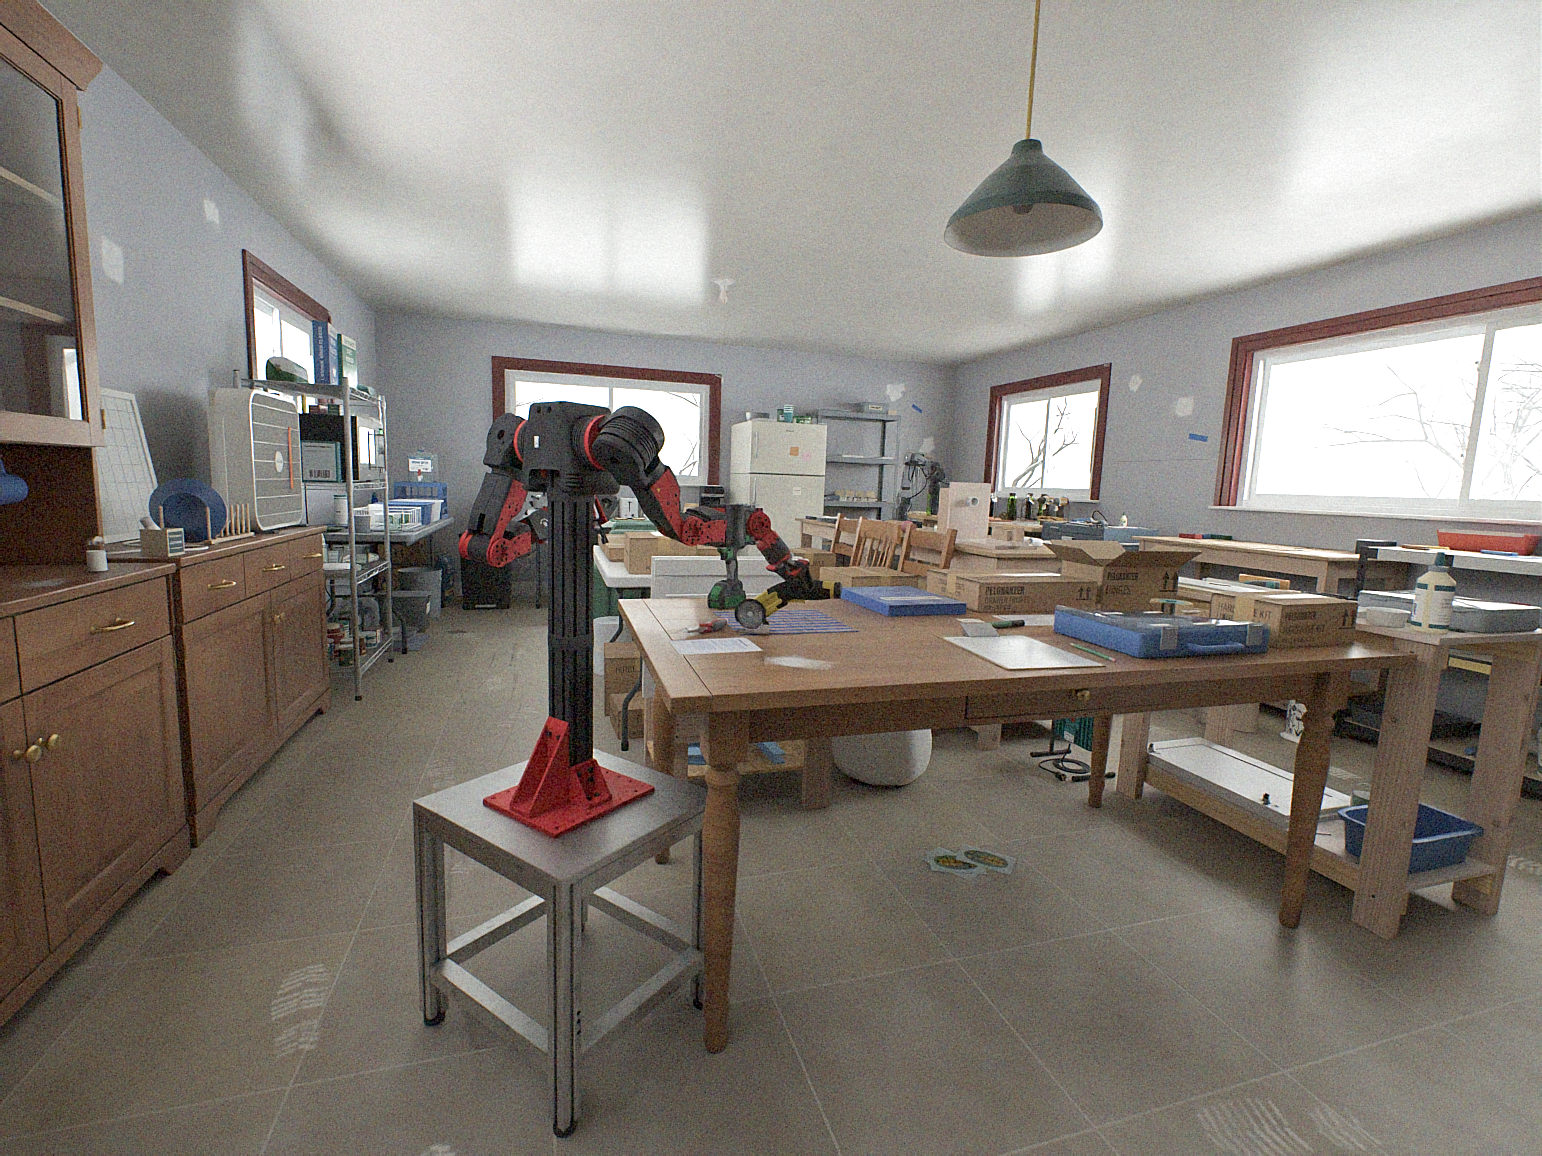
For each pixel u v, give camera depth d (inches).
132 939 64.06
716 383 265.78
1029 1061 54.08
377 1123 46.94
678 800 55.23
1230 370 175.32
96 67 66.66
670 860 80.93
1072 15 75.62
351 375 137.85
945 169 113.37
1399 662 65.20
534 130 105.35
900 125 100.09
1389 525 142.65
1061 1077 52.69
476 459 244.94
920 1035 56.30
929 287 180.29
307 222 148.41
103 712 63.26
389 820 87.73
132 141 96.98
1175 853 86.58
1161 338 196.09
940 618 75.34
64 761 58.18
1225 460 177.11
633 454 46.24
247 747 93.19
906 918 71.60
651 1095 49.91
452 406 240.47
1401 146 100.42
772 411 274.13
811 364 276.28
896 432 290.98
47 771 56.09
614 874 47.60
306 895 71.71
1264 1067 54.23
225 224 124.85
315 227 151.35
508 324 242.25
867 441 287.67
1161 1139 47.84
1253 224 131.08
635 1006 51.02
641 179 121.37
